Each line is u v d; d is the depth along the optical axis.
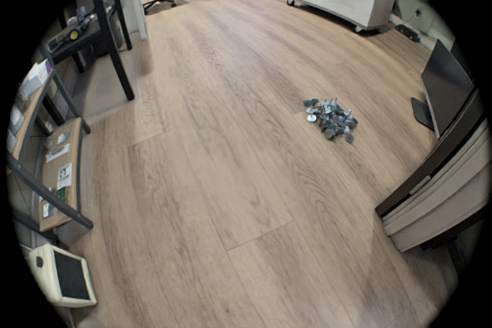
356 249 0.595
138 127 0.858
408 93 1.066
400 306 0.465
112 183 0.710
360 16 1.330
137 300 0.496
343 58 1.209
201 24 1.480
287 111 0.906
